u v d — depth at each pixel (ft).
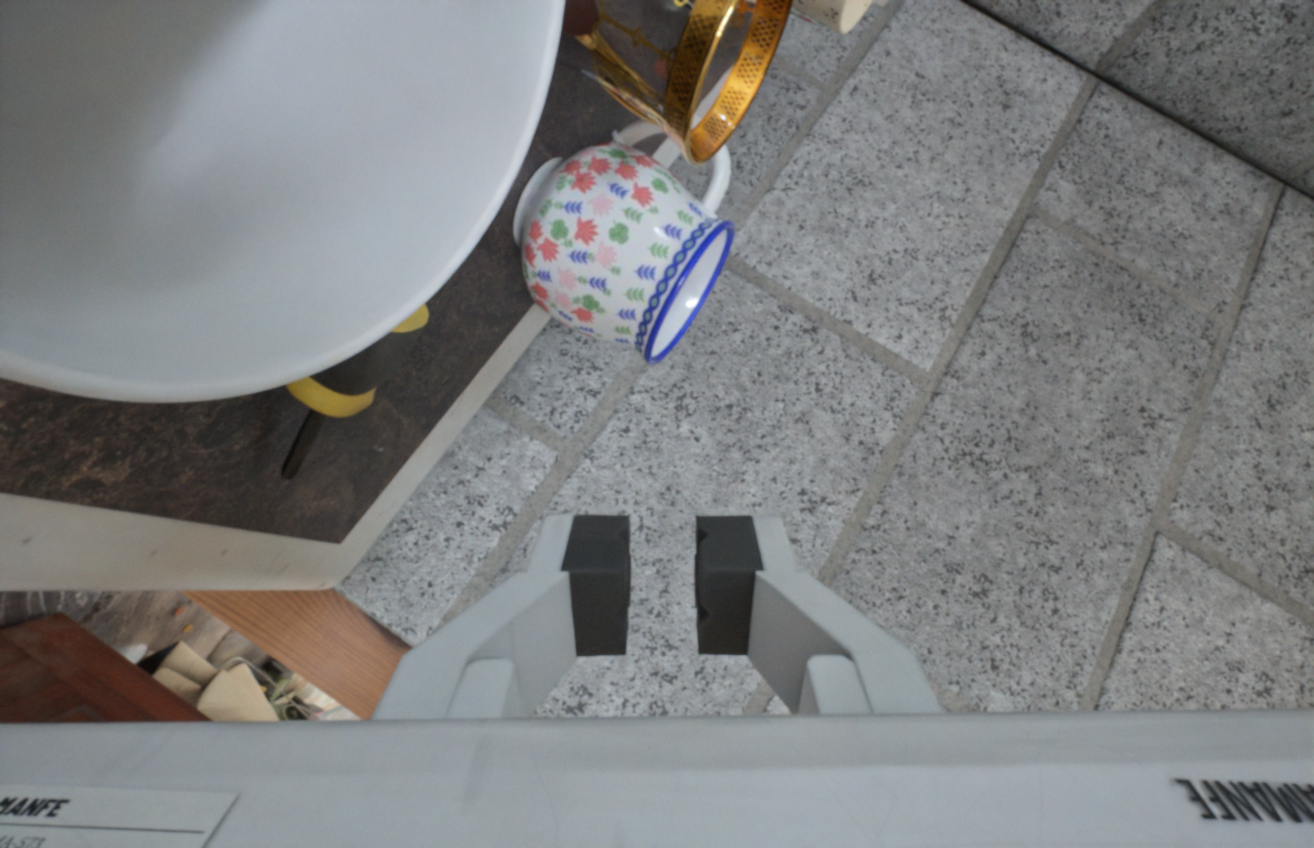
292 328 0.262
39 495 0.502
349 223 0.309
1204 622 1.560
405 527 1.434
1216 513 1.650
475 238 0.297
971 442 1.634
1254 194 1.970
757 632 0.293
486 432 1.513
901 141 1.886
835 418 1.616
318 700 9.156
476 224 0.296
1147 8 1.824
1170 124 2.015
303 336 0.258
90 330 0.218
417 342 0.886
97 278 0.255
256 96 0.332
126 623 4.634
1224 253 1.892
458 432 1.216
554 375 1.572
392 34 0.310
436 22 0.296
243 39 0.332
